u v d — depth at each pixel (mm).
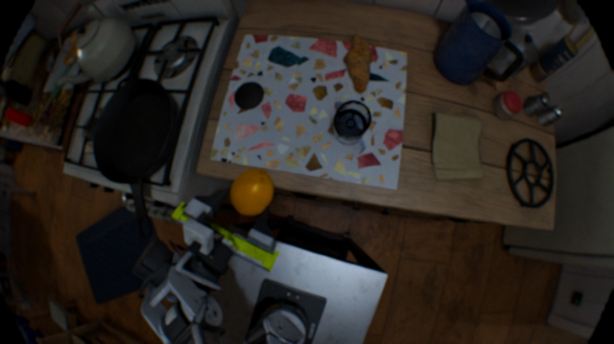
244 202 411
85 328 1158
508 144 504
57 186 1604
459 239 1325
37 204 1614
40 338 729
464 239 1322
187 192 582
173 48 592
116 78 609
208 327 241
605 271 663
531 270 1242
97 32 457
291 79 563
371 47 560
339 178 525
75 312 1440
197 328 222
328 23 580
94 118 579
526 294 1221
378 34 566
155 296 269
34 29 550
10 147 1527
